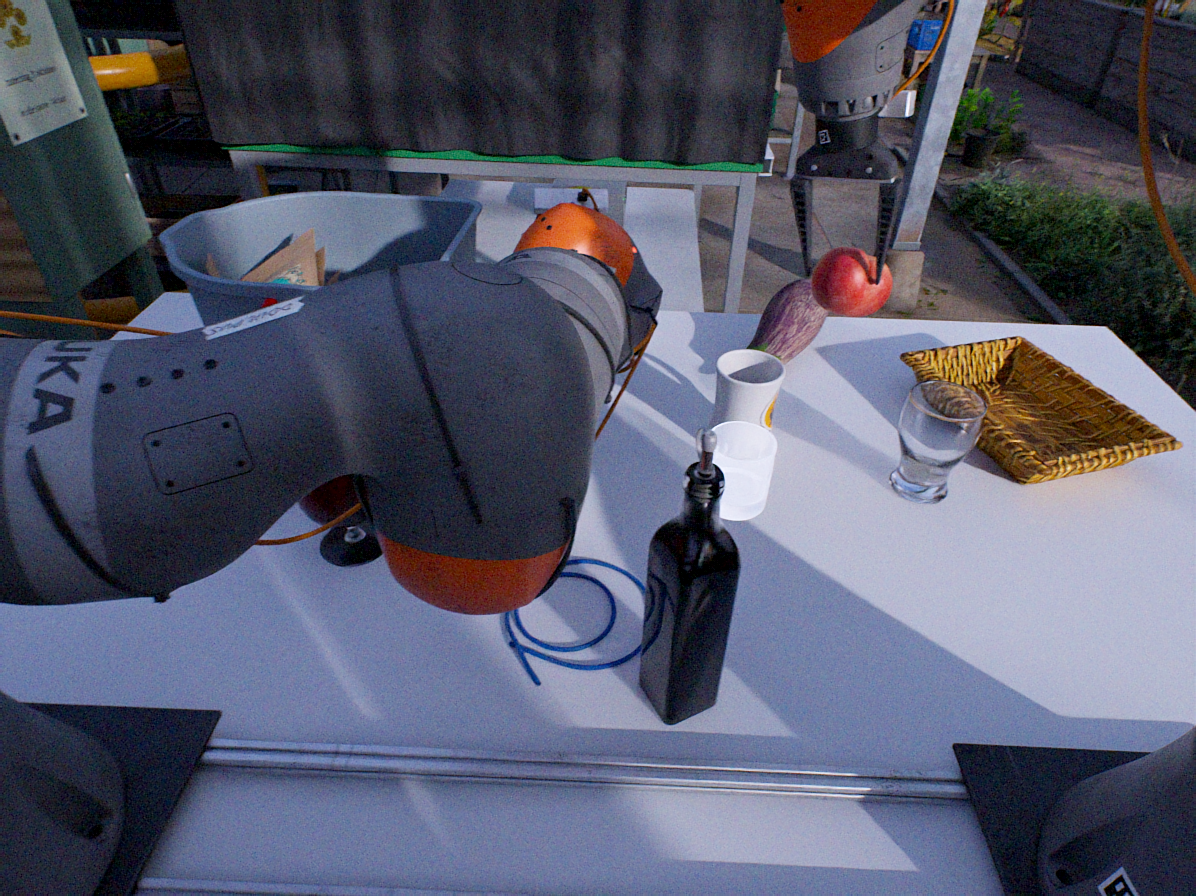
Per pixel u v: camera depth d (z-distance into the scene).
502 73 1.654
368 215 1.039
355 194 1.026
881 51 0.697
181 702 0.689
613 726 0.680
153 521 0.348
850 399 1.123
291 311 0.374
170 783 0.601
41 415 0.335
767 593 0.811
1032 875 0.561
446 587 0.430
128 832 0.570
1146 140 0.410
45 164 1.355
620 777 0.620
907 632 0.773
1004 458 0.984
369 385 0.360
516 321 0.379
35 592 0.353
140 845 0.563
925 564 0.852
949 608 0.801
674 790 0.628
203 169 4.478
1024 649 0.760
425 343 0.364
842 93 0.723
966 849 0.600
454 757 0.632
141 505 0.344
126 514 0.343
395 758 0.632
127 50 5.859
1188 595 0.824
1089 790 0.570
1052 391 1.102
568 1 1.571
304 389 0.354
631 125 1.713
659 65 1.632
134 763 0.614
